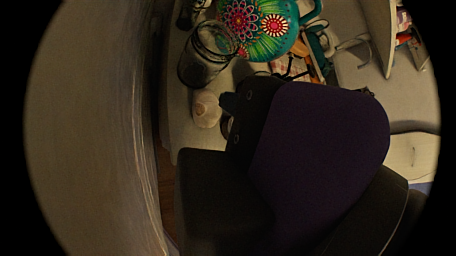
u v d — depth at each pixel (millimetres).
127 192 75
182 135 246
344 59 802
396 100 473
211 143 274
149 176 266
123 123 101
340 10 406
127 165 98
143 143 248
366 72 661
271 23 186
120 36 63
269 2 162
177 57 254
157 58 616
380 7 123
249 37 226
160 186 961
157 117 1020
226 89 306
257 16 187
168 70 242
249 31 217
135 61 152
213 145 276
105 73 50
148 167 282
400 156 421
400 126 457
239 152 51
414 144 319
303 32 523
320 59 509
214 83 292
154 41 480
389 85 509
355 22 451
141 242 63
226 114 299
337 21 498
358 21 432
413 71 290
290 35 195
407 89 373
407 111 395
